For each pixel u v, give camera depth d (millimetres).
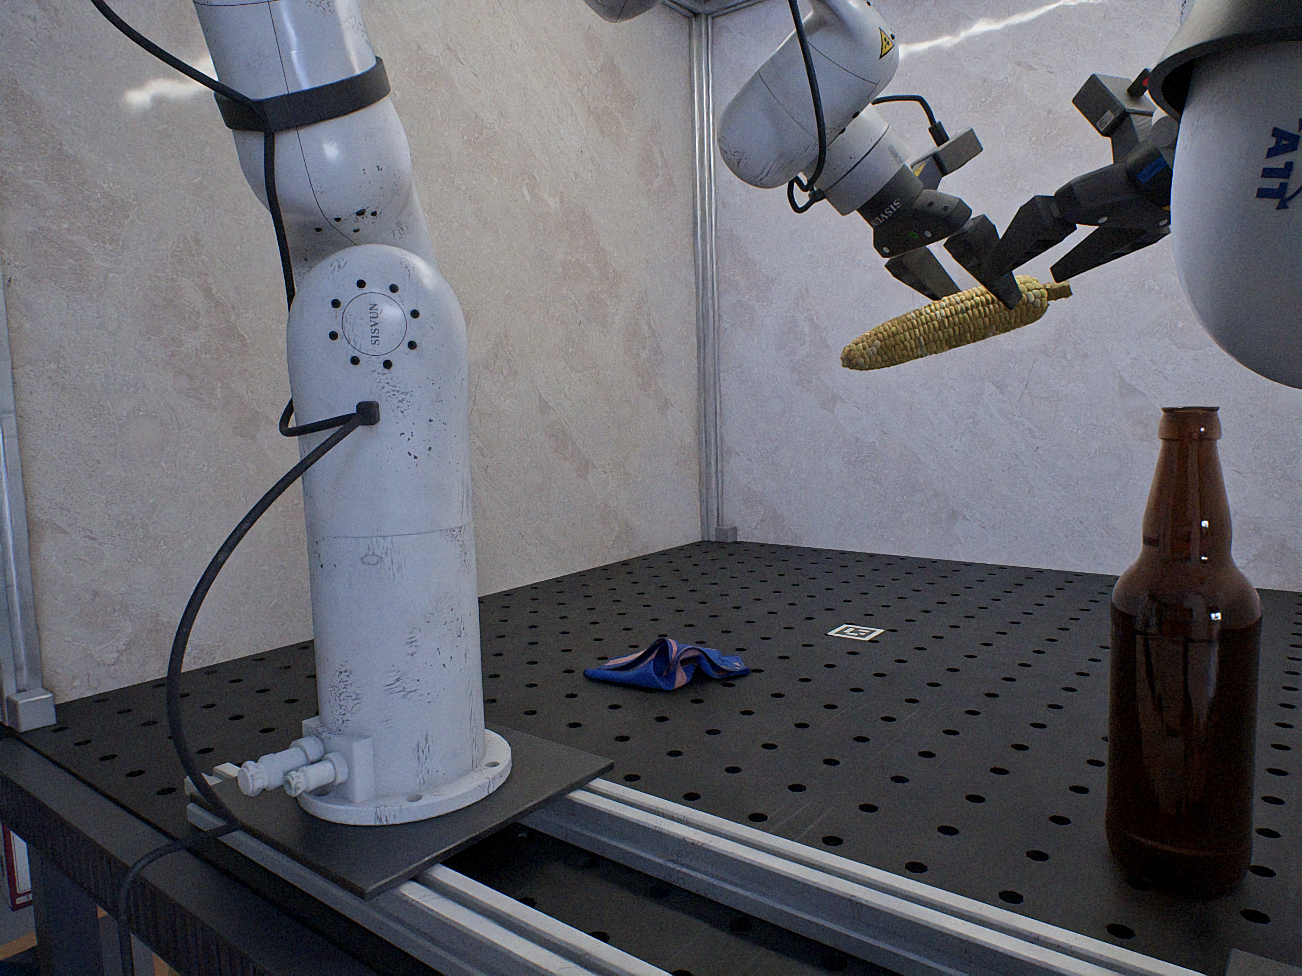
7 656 735
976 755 624
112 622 825
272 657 922
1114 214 602
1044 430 1240
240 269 909
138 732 716
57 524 786
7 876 1121
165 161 847
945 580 1200
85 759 662
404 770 484
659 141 1453
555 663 873
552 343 1274
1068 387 1216
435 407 476
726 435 1573
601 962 360
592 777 531
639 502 1447
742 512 1567
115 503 824
